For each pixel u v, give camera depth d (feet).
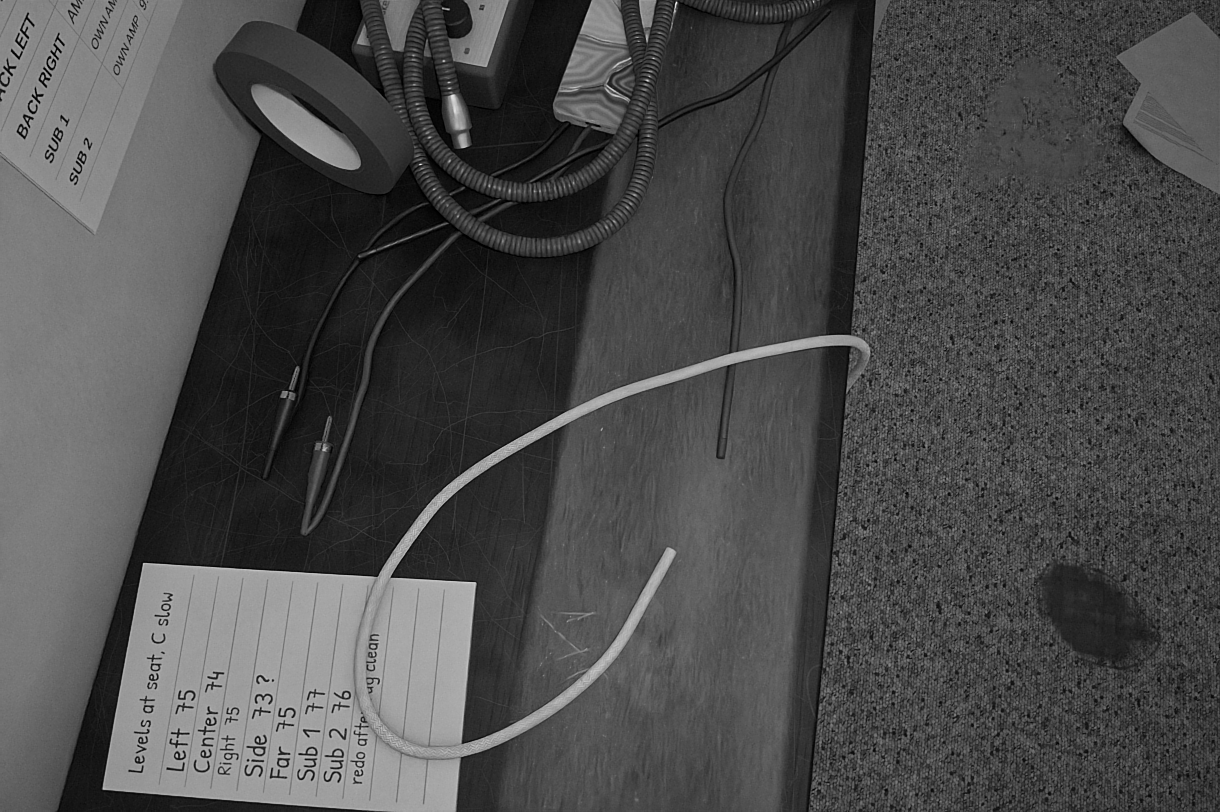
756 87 1.986
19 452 1.415
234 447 1.746
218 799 1.556
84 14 1.400
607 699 1.605
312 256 1.867
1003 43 5.352
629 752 1.578
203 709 1.586
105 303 1.585
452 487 1.699
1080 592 4.378
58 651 1.587
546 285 1.845
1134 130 5.162
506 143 1.945
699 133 1.951
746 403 1.768
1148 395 4.686
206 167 1.855
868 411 4.666
